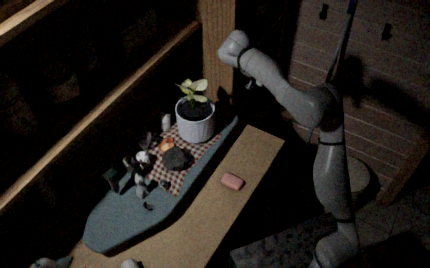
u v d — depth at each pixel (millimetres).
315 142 2389
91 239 1245
